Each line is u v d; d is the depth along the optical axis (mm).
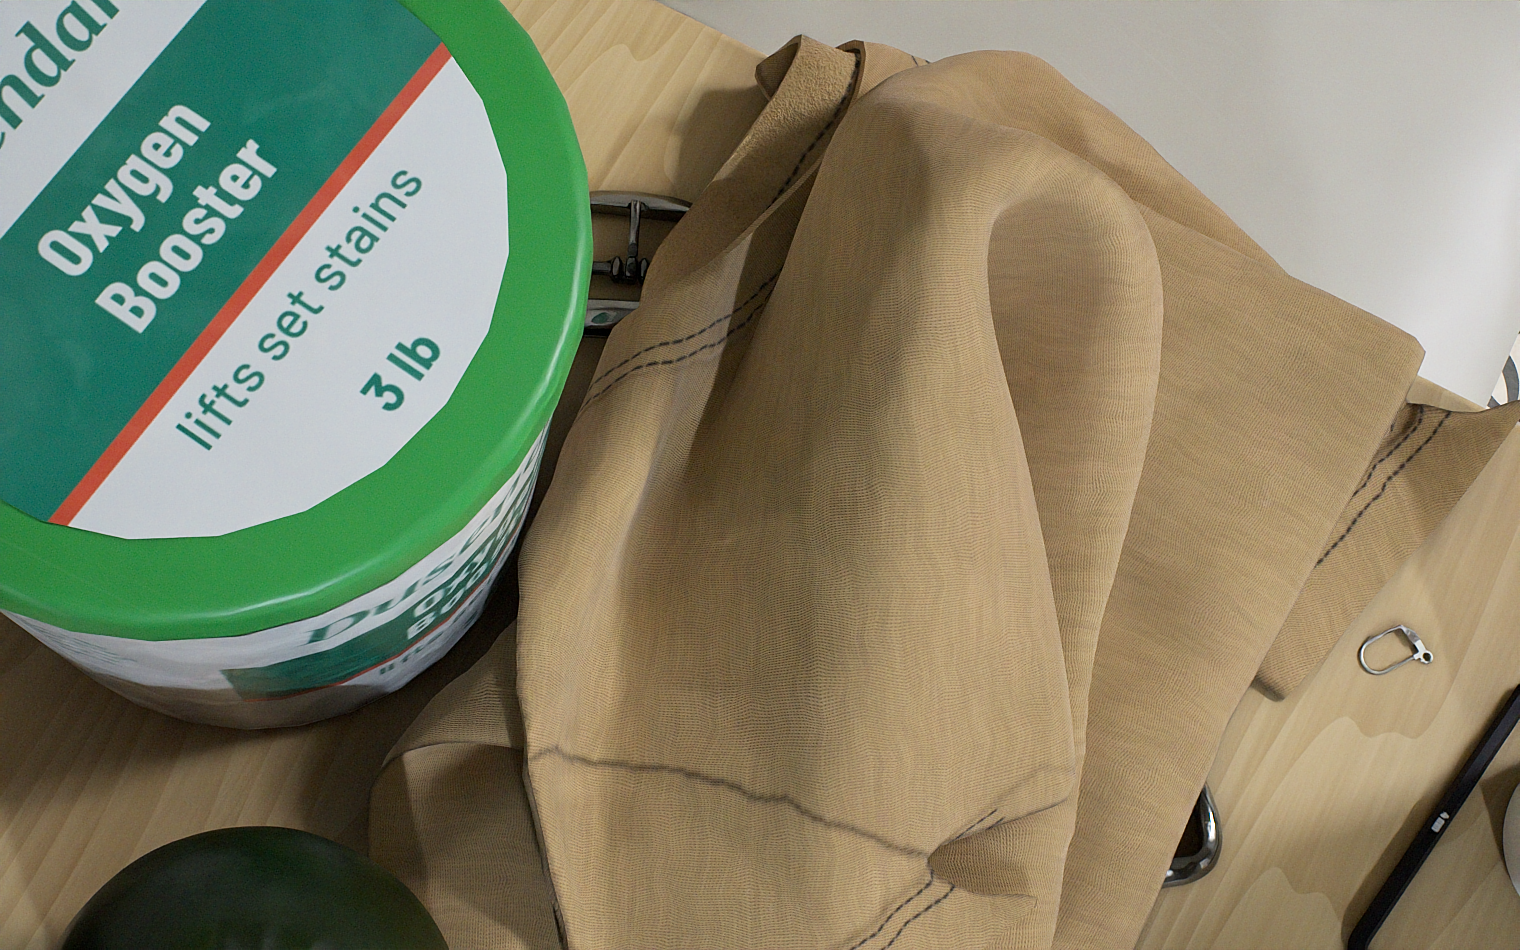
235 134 471
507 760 569
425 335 461
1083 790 573
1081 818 573
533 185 472
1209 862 579
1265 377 596
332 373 458
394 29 480
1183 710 580
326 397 456
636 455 569
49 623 451
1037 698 556
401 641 526
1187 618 589
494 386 459
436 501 452
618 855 550
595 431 576
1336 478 597
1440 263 941
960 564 543
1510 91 965
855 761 539
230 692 521
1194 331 597
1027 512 558
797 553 550
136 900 483
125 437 451
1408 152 952
